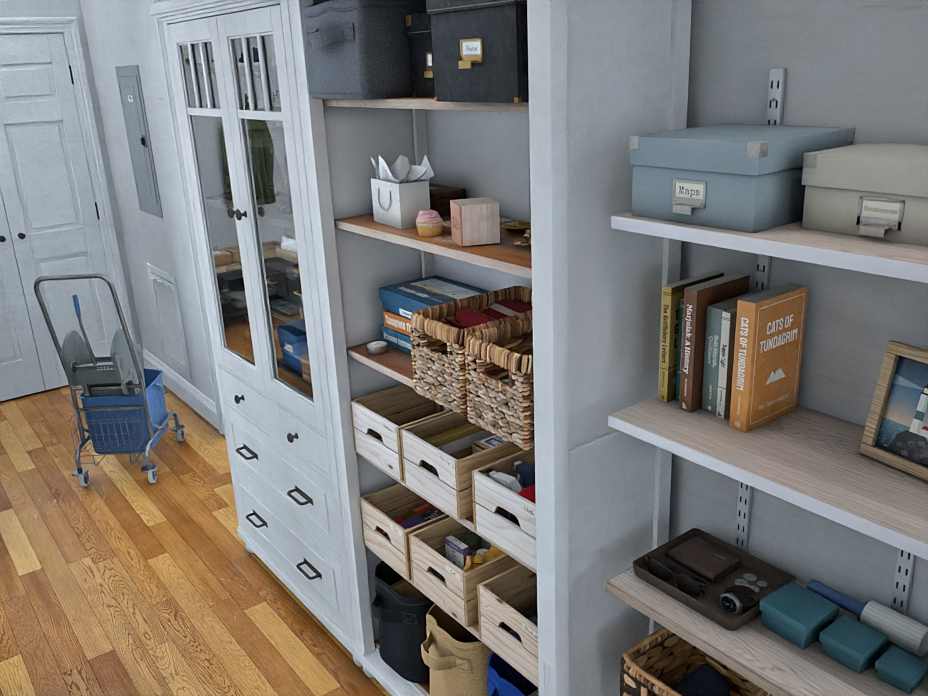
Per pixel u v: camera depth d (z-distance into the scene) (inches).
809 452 52.70
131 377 147.53
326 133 80.09
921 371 49.04
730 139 48.33
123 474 154.70
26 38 177.40
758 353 54.38
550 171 53.75
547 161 53.76
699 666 70.83
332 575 100.27
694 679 69.40
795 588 58.84
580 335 59.78
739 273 59.96
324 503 96.99
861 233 44.77
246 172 93.70
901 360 50.10
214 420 172.46
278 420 103.20
